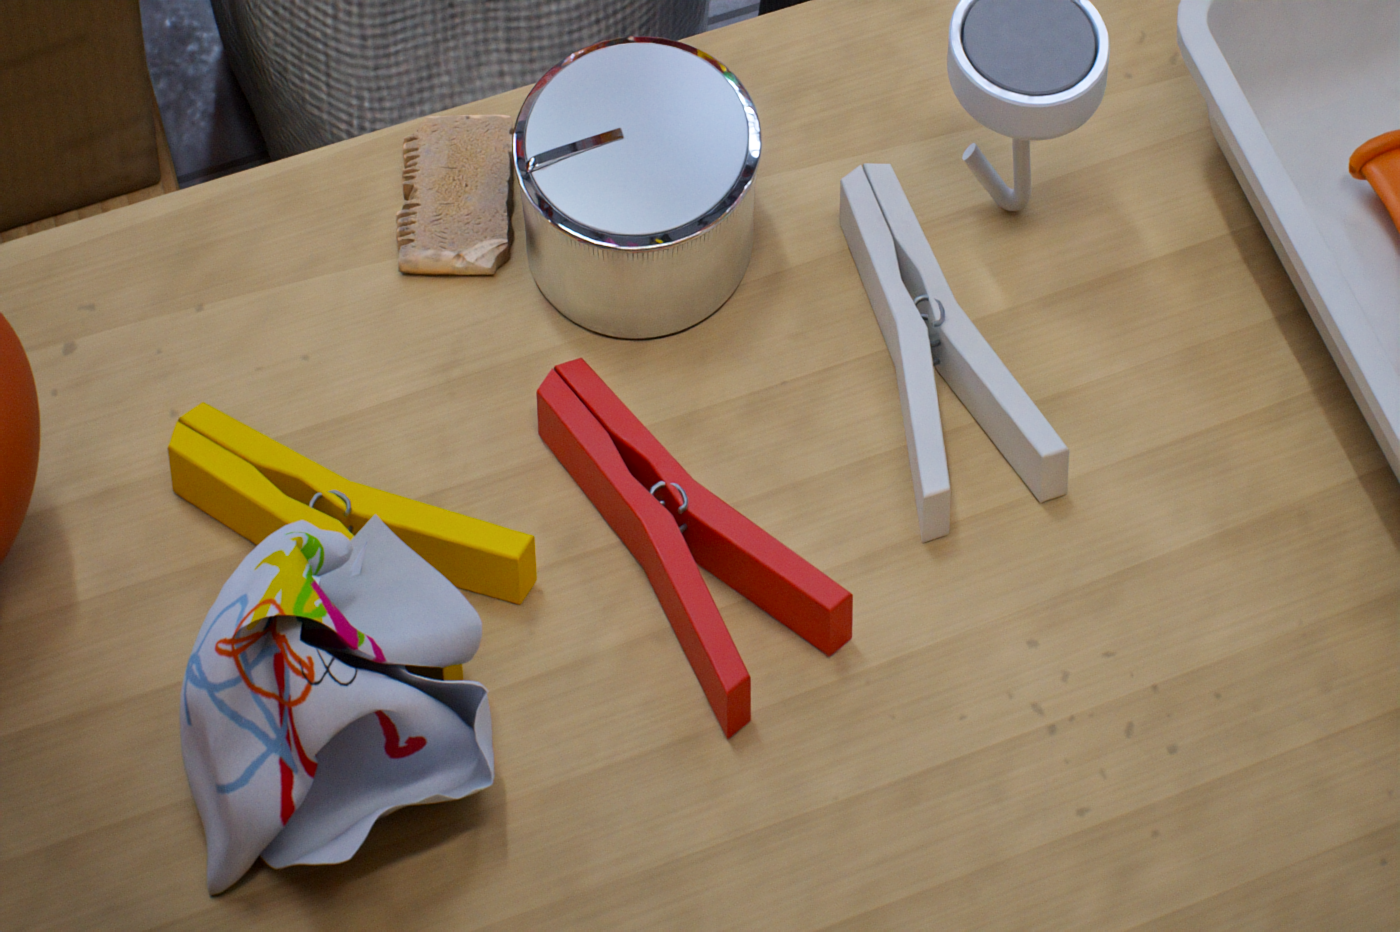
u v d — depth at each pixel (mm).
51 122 1685
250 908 595
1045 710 621
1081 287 686
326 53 1718
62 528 648
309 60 1728
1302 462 658
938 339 667
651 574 637
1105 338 678
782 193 703
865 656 629
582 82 689
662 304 673
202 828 605
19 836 604
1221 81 685
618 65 692
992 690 624
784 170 707
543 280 682
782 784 611
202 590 638
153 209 700
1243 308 683
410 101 1726
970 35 676
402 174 701
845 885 598
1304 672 626
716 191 670
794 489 653
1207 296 685
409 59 1716
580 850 602
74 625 633
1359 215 696
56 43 1662
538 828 605
